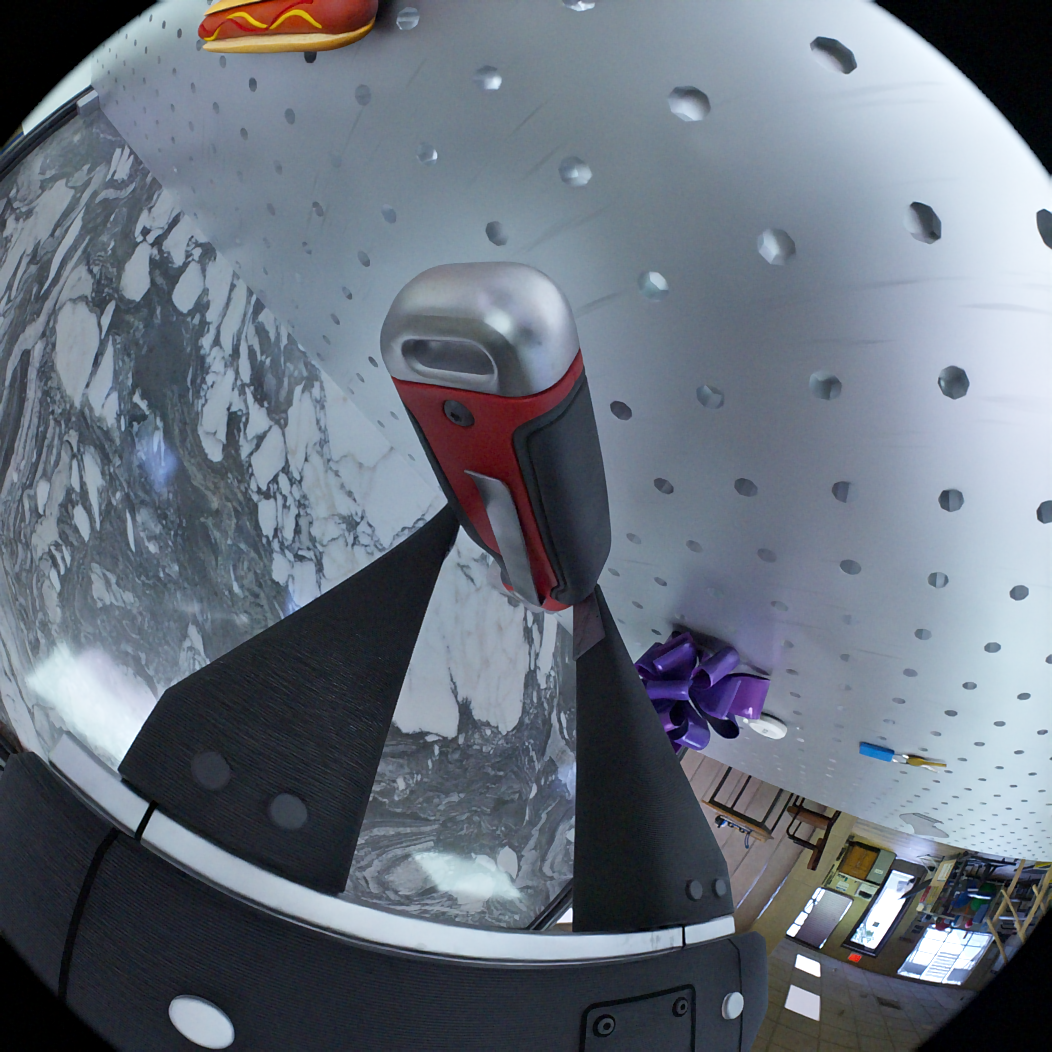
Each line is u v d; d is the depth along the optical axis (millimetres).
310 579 403
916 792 248
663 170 80
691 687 332
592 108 70
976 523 81
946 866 1657
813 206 61
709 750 752
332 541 414
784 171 57
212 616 341
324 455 399
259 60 61
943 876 1557
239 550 355
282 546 382
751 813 3381
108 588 266
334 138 115
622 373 166
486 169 109
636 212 98
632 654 509
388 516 449
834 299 79
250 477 355
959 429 70
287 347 356
